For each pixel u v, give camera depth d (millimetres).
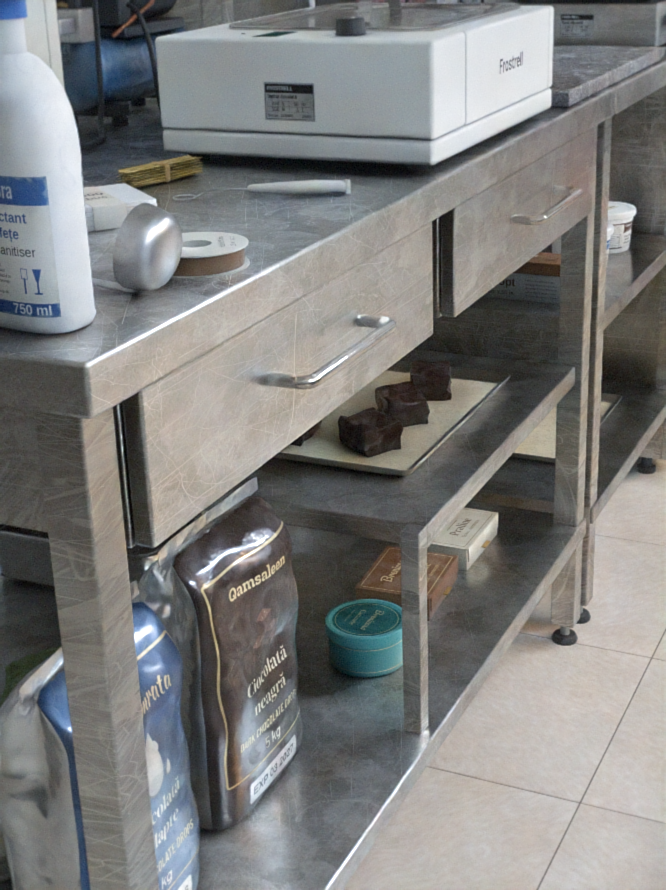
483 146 1606
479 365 2159
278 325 1165
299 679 1832
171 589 1460
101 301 1042
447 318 2341
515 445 1903
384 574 2022
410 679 1679
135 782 1070
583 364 2140
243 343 1114
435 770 2008
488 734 2088
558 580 2284
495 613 1980
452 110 1483
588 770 1995
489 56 1565
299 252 1167
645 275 2497
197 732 1487
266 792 1598
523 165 1679
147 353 969
